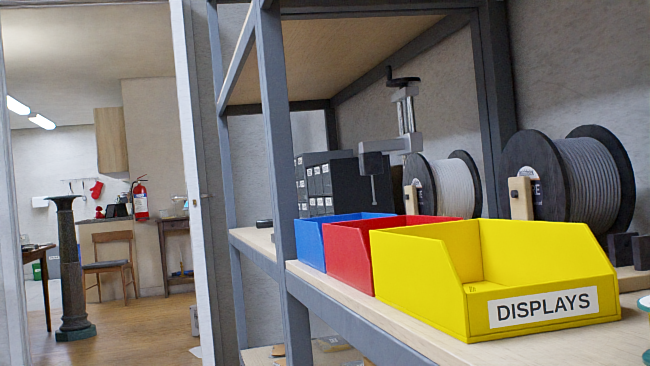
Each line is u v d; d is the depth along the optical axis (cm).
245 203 327.4
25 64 611.2
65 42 546.7
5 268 301.9
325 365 184.4
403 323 45.4
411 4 101.2
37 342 516.3
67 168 1056.4
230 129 327.0
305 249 87.2
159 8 477.5
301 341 95.9
